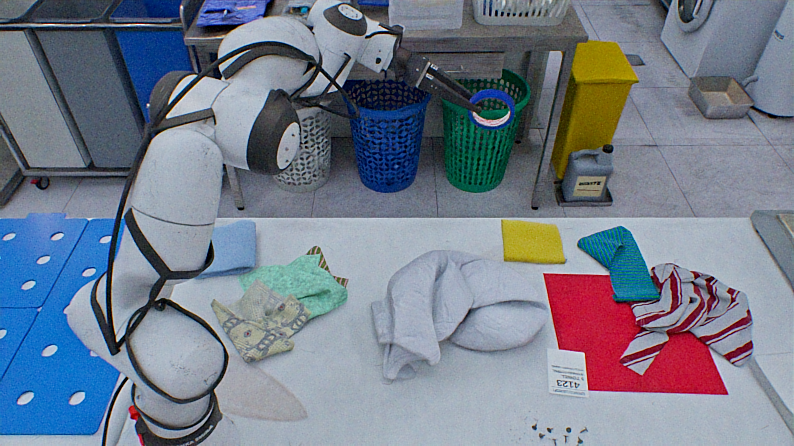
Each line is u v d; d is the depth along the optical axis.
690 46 3.599
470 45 2.234
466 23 2.256
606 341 1.230
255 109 0.793
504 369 1.187
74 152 2.806
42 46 2.437
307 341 1.242
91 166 3.091
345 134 3.245
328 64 1.120
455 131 2.969
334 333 1.257
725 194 2.869
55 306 1.310
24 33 2.397
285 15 2.270
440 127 3.206
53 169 3.076
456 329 1.222
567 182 2.795
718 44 3.411
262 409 1.129
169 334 0.779
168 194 0.737
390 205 2.841
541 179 2.672
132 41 2.412
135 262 0.761
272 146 0.788
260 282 1.320
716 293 1.284
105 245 1.446
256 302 1.277
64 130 2.719
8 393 1.154
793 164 3.030
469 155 2.725
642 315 1.245
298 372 1.188
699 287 1.326
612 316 1.277
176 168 0.733
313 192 2.918
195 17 2.323
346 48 1.107
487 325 1.178
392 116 2.530
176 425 0.914
